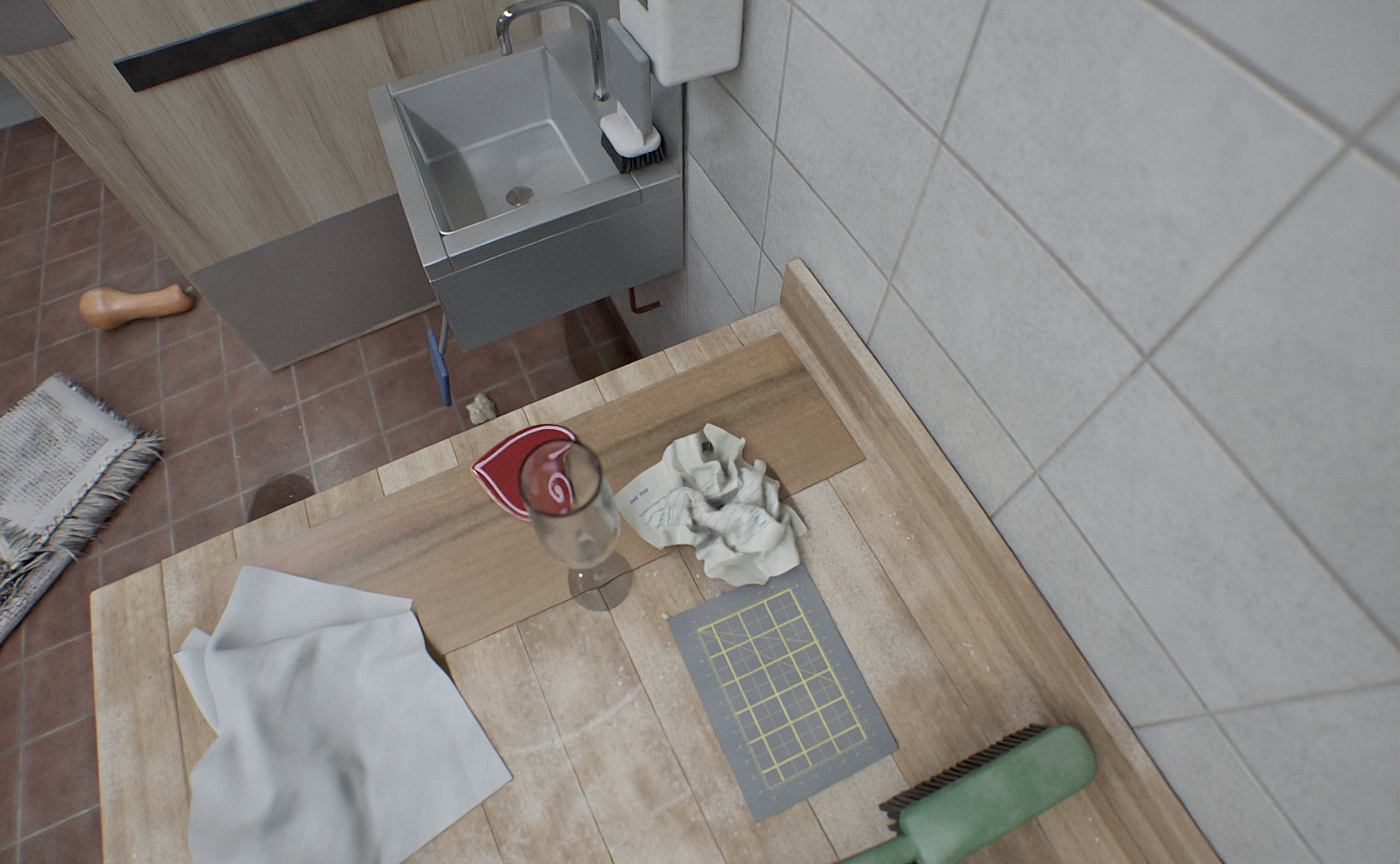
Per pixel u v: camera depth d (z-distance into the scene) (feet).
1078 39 1.049
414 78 3.418
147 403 5.683
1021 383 1.543
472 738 1.747
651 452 2.174
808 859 1.615
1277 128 0.827
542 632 1.901
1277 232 0.879
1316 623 1.029
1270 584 1.089
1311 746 1.113
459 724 1.764
